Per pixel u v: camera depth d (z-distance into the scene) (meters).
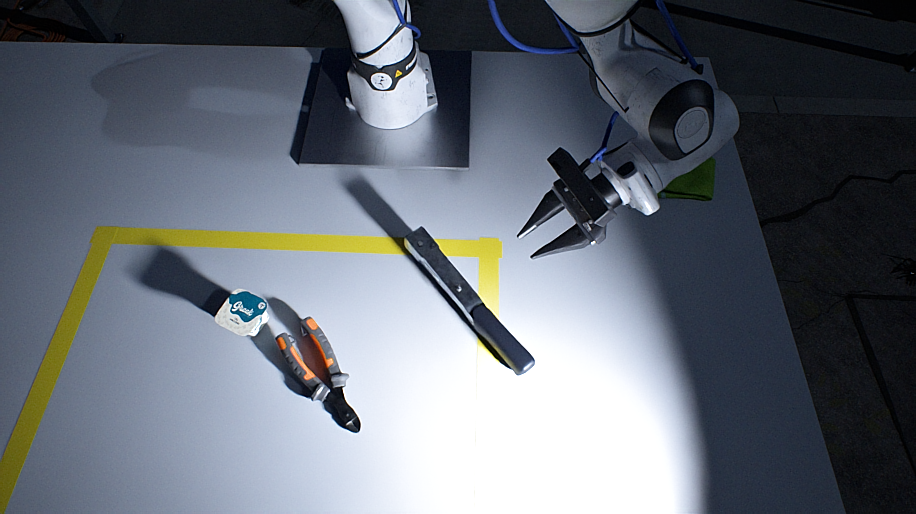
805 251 1.711
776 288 0.807
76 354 0.749
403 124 0.947
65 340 0.759
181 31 2.230
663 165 0.657
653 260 0.830
